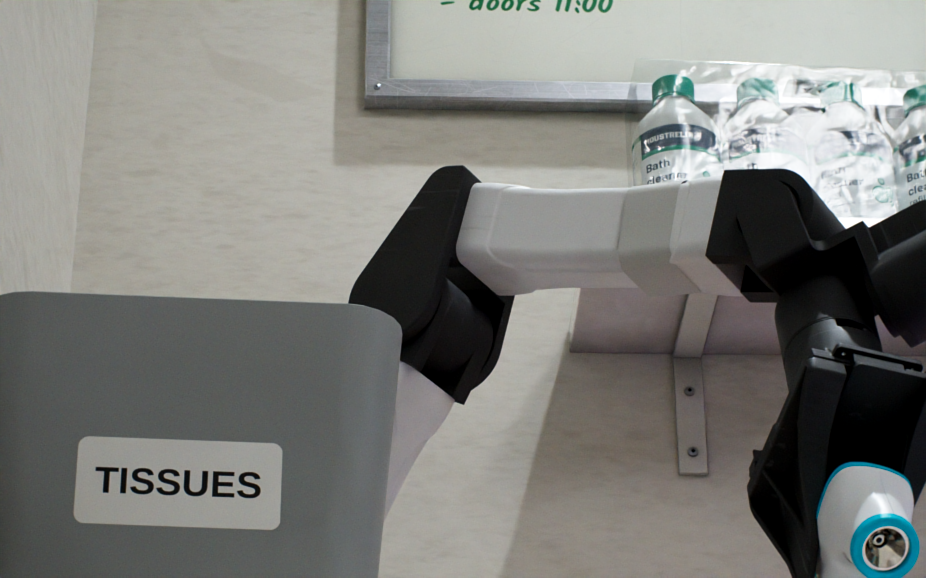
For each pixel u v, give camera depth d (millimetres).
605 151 1867
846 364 1229
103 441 1130
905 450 1228
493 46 1904
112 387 1143
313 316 1169
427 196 1477
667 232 1390
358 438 1147
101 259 1801
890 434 1246
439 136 1869
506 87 1874
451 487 1715
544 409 1750
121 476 1124
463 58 1897
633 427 1745
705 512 1712
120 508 1117
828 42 1919
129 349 1153
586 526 1703
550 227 1443
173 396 1144
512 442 1735
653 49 1908
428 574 1680
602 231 1421
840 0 1941
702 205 1379
